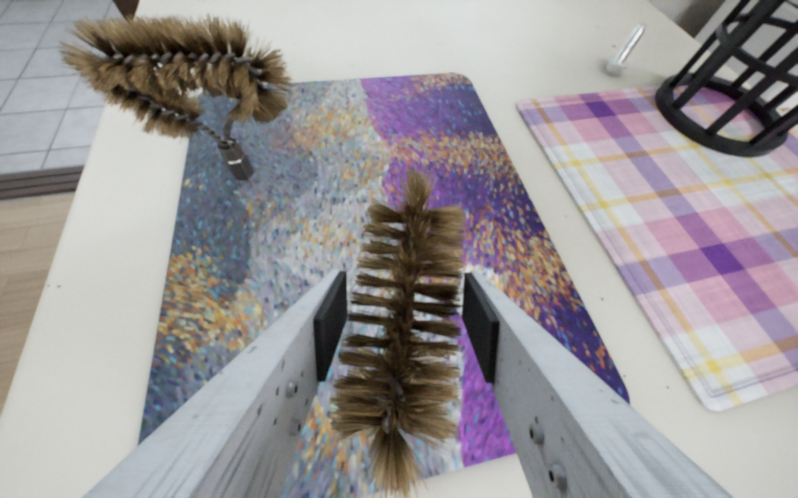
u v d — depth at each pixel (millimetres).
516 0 392
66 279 180
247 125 247
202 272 185
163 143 236
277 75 160
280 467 52
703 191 246
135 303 176
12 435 143
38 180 935
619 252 212
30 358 159
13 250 830
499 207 224
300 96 269
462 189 230
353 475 142
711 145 269
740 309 197
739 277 209
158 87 161
